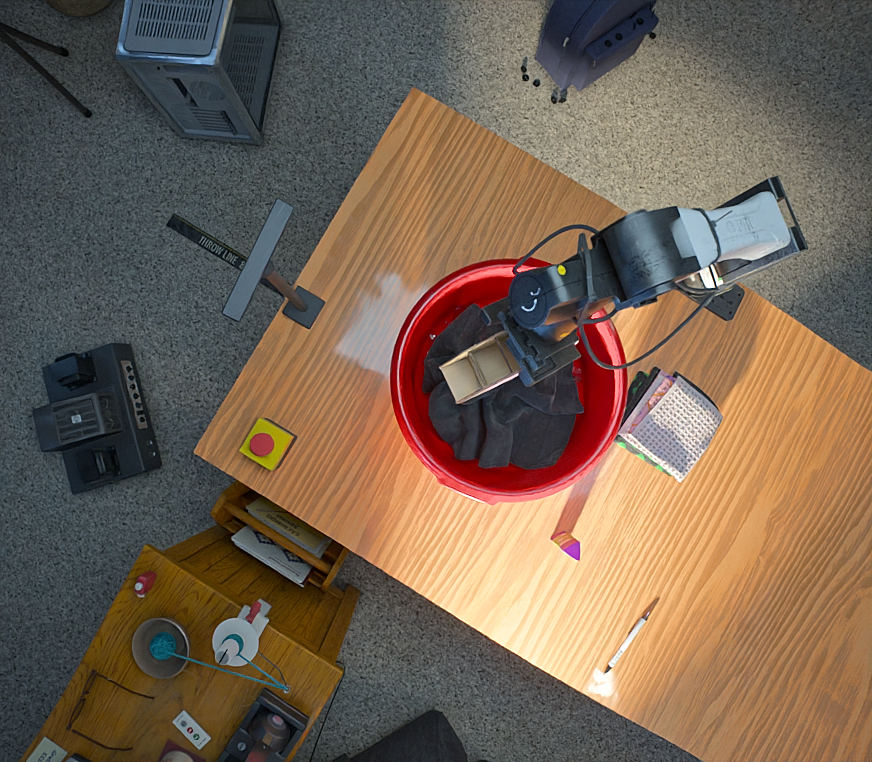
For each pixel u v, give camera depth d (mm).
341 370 1041
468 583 1017
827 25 1861
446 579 1017
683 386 1004
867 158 1833
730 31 1862
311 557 1379
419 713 1724
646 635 1010
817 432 1032
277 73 1853
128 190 1829
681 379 1012
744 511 1024
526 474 969
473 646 1737
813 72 1852
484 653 1735
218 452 1032
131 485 1769
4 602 1746
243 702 1145
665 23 1864
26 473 1772
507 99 1845
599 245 554
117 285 1809
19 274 1813
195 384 1789
